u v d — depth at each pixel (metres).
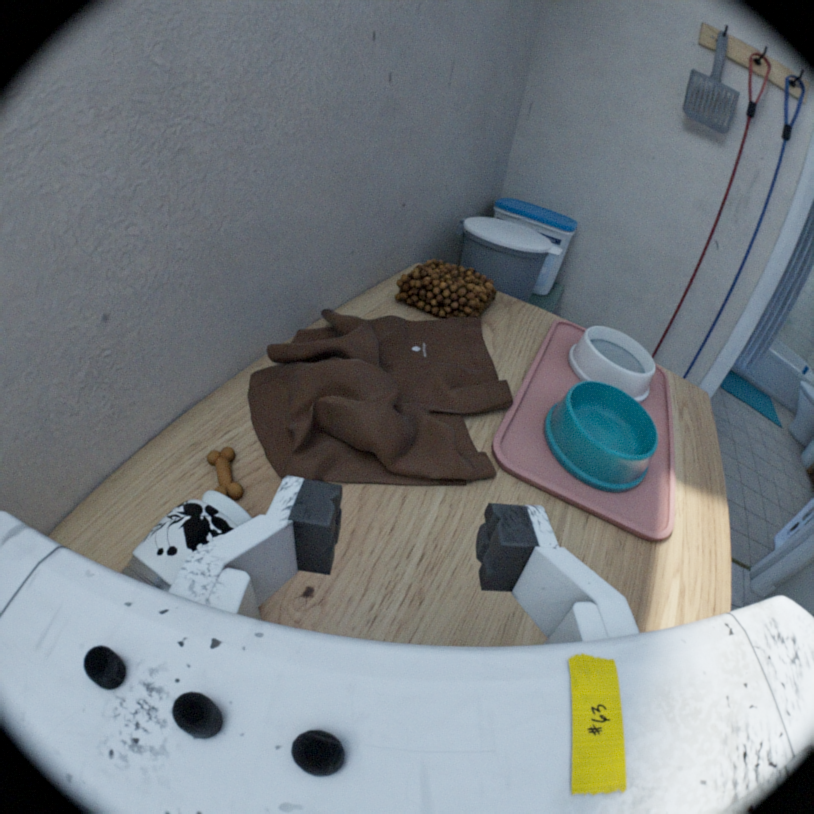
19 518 0.163
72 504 0.216
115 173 0.154
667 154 0.598
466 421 0.359
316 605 0.216
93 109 0.110
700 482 0.339
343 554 0.246
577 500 0.295
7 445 0.147
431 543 0.262
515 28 0.466
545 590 0.075
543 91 0.650
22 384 0.150
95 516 0.218
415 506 0.284
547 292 0.854
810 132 0.318
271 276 0.349
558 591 0.072
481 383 0.399
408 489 0.294
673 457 0.350
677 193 0.642
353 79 0.282
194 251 0.251
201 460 0.280
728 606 0.228
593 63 0.541
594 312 0.944
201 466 0.276
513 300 0.573
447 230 0.689
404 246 0.570
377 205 0.450
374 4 0.224
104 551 0.201
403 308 0.500
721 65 0.348
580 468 0.316
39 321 0.150
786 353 2.633
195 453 0.284
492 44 0.443
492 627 0.220
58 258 0.146
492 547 0.084
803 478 1.708
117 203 0.168
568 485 0.314
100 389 0.219
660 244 0.741
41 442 0.177
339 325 0.389
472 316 0.469
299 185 0.316
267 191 0.286
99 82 0.100
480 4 0.342
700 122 0.474
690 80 0.412
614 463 0.297
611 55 0.505
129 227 0.187
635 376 0.394
